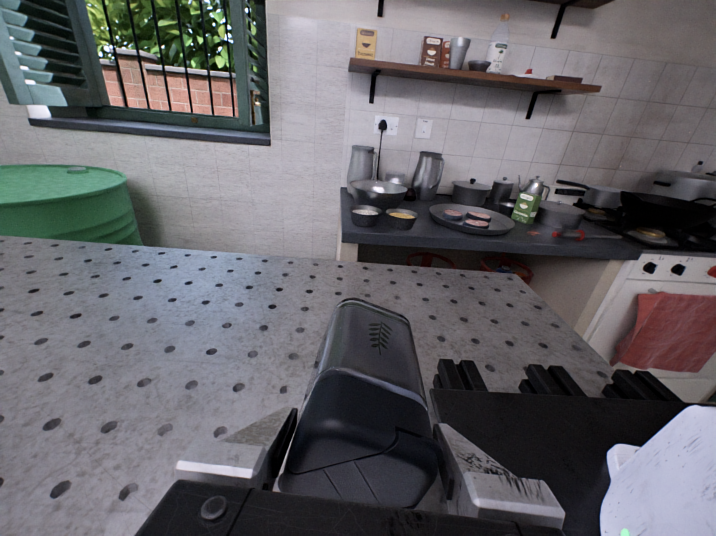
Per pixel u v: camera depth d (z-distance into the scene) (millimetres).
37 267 496
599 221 1280
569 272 1218
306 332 409
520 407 274
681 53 1266
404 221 927
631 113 1359
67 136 1290
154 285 478
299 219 1513
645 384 330
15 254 527
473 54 1225
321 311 455
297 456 107
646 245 1050
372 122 1321
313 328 418
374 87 1253
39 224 856
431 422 303
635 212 1103
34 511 213
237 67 1100
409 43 1197
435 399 273
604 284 1092
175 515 73
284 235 1548
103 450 253
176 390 311
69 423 271
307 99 1273
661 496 169
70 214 907
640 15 1198
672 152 1449
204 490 80
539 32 1207
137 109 1568
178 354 354
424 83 1263
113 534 205
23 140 1289
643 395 309
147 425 275
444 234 956
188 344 370
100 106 1500
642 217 1091
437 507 237
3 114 1241
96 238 986
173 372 331
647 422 271
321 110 1295
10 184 964
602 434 256
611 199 1300
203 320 413
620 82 1299
